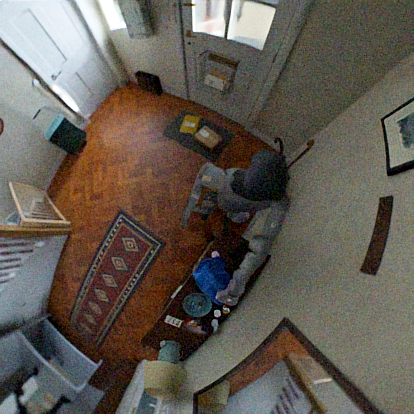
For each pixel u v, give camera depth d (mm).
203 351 685
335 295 303
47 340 1119
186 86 1533
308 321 329
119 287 1530
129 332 1463
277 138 843
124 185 1664
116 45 1073
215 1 376
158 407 345
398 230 176
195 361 648
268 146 1728
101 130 1746
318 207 656
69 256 1559
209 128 1737
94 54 1008
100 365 1333
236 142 1727
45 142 1250
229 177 521
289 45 522
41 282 1247
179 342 746
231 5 378
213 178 529
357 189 424
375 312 137
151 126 1746
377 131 336
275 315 485
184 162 1694
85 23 465
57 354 1074
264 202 522
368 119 408
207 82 1232
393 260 161
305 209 770
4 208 901
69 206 1630
